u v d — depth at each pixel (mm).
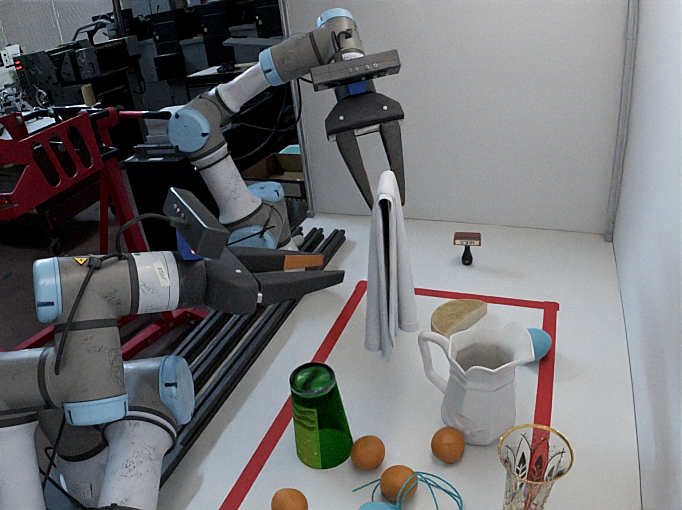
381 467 725
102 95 5392
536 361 871
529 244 1221
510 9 1042
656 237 734
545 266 1128
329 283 606
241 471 745
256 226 941
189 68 5923
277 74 793
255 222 941
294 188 2329
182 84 6063
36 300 441
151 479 531
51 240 3903
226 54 5641
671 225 650
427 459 727
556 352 883
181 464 766
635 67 966
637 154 929
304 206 2383
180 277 508
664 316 644
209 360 936
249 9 5595
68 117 2156
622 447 685
